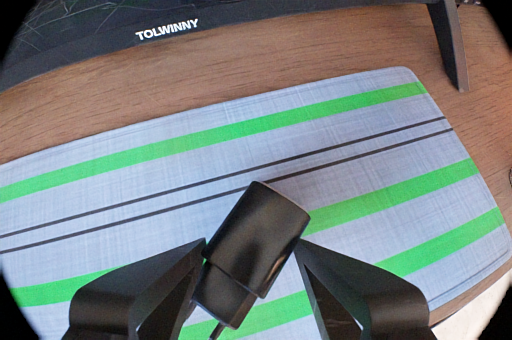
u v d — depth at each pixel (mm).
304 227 126
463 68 218
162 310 98
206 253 118
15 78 154
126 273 80
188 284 110
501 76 238
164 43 242
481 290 148
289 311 143
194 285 118
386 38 251
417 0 203
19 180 174
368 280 76
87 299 62
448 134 197
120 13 147
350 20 262
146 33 167
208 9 166
